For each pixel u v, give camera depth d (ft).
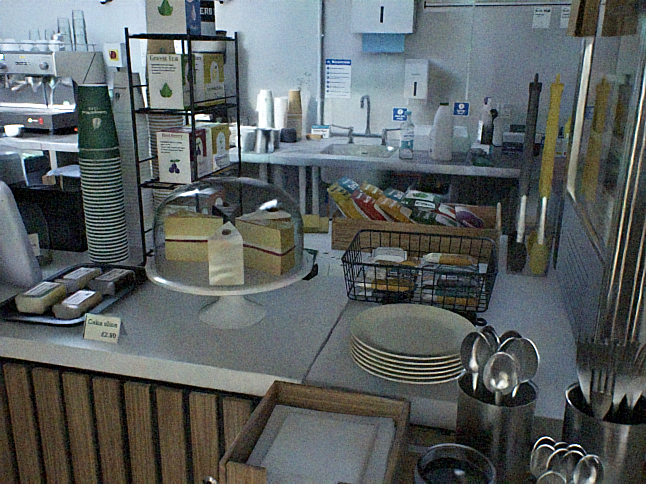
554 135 4.296
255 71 11.837
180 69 4.210
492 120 10.774
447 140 9.074
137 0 12.052
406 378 3.007
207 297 4.055
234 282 3.327
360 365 3.081
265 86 11.869
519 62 10.584
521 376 2.453
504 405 2.498
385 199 5.106
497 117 10.795
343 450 2.460
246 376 3.134
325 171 9.809
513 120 10.873
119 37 12.369
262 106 10.925
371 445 2.491
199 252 3.700
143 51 12.317
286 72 11.685
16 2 12.742
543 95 10.633
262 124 11.002
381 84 11.289
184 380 3.243
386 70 11.195
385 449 2.491
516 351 2.454
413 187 11.191
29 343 3.448
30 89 11.928
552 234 5.096
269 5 11.414
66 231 4.888
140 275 4.370
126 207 4.982
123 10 12.185
